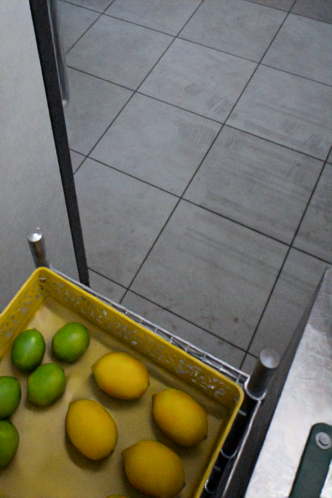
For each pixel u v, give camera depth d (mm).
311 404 810
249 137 2225
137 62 2561
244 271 1854
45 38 949
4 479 731
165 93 2418
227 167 2136
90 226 2010
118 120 2335
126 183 2122
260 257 1883
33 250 854
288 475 755
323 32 2602
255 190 2059
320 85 2382
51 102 1047
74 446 750
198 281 1842
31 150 1040
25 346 797
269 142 2201
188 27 2697
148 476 675
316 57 2496
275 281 1825
